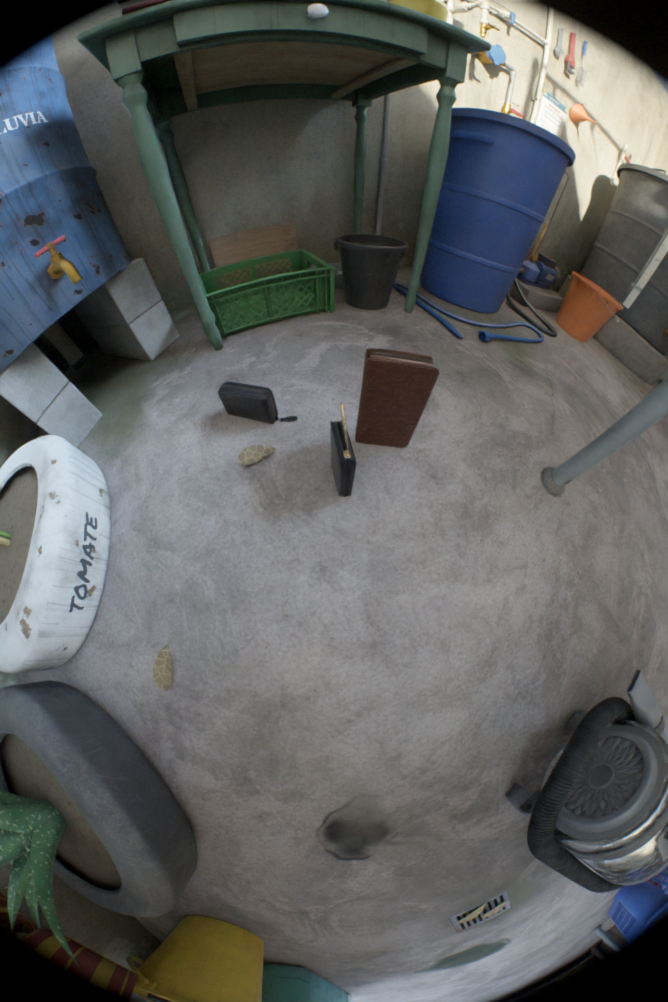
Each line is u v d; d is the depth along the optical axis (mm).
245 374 536
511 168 191
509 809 162
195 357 584
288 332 604
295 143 308
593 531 363
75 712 187
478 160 217
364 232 688
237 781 225
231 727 267
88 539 301
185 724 263
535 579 339
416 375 285
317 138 300
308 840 174
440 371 532
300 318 636
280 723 273
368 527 388
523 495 401
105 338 563
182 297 726
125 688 277
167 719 263
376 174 449
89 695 260
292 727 271
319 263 540
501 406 490
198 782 217
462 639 313
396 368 281
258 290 706
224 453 449
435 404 487
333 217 608
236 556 374
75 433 461
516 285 700
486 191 290
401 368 279
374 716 275
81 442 490
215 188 393
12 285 129
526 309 768
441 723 262
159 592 349
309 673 305
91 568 299
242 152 301
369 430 409
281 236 627
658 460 438
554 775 107
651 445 464
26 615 183
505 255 450
